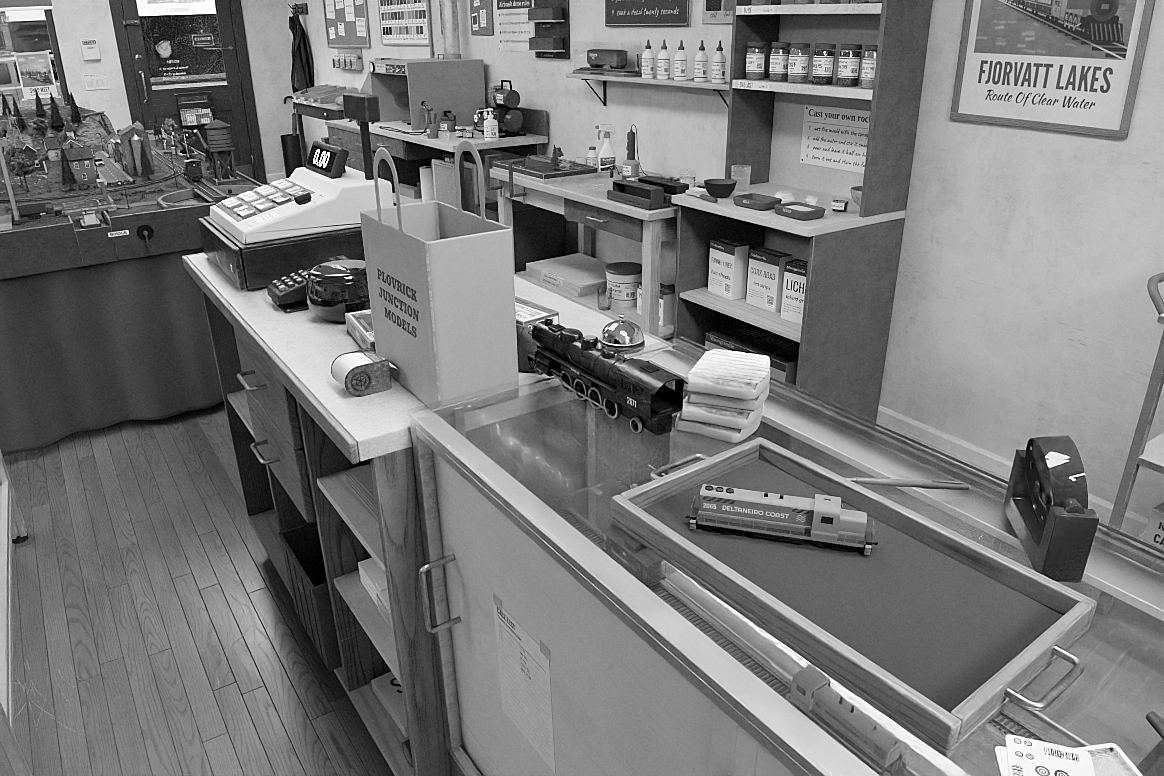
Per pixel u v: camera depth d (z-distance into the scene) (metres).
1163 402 2.332
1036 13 2.360
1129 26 2.163
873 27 2.804
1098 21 2.225
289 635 2.160
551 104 4.602
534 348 1.392
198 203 3.404
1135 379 2.384
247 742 1.828
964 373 2.865
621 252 4.389
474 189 4.643
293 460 1.612
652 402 1.111
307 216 1.891
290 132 8.513
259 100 8.236
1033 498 0.889
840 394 3.023
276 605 2.274
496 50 4.952
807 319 2.771
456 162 1.307
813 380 2.901
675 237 3.372
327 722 1.885
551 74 4.531
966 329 2.818
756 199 2.986
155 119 5.036
